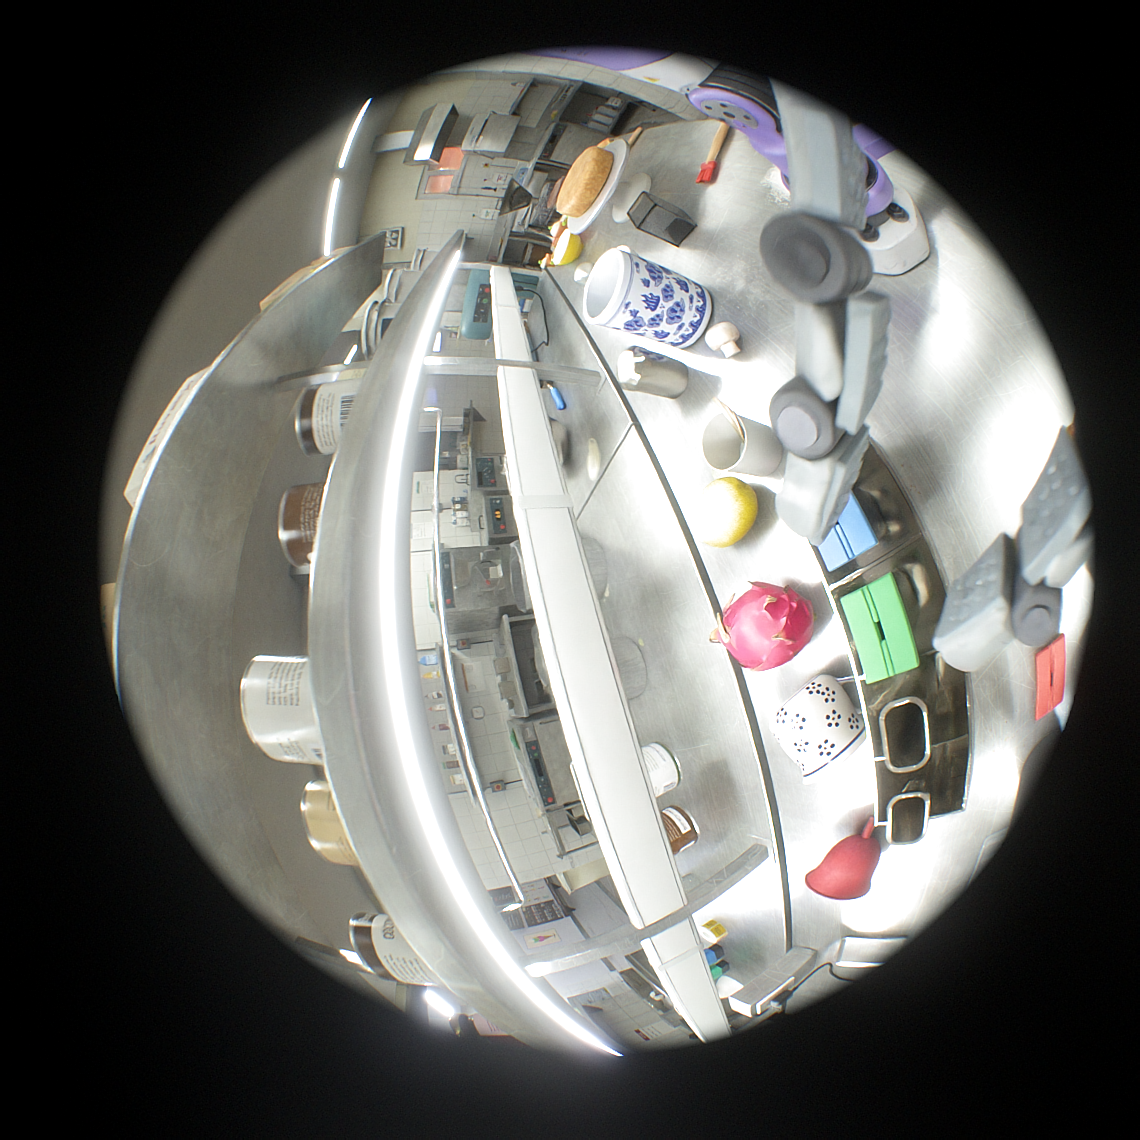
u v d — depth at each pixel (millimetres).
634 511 588
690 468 440
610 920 2517
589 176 301
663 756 501
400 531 343
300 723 131
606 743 305
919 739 111
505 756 2521
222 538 223
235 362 172
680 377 407
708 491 330
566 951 143
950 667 126
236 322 589
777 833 279
